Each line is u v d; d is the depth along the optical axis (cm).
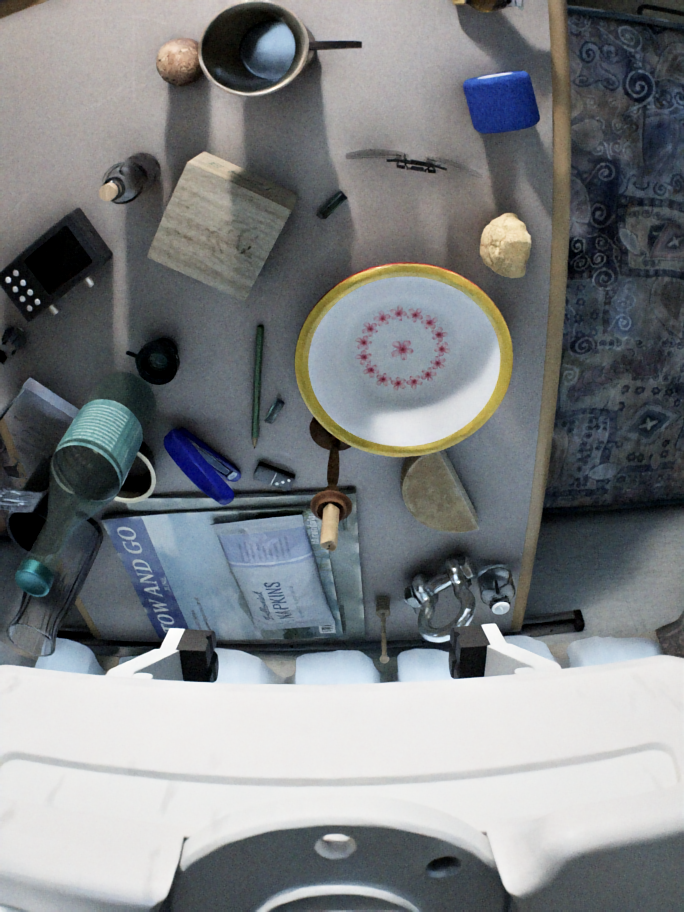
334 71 49.6
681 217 80.3
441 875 8.6
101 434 58.6
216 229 52.4
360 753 11.8
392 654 95.4
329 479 64.4
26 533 73.7
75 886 7.7
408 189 56.3
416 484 73.5
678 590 97.9
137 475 77.2
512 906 8.8
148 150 53.9
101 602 92.5
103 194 46.9
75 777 10.7
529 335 64.9
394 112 51.8
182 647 18.0
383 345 65.5
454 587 79.8
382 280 57.3
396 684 14.6
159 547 83.3
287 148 54.1
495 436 72.6
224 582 86.9
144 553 84.1
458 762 11.4
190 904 8.7
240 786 11.0
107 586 90.1
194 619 92.4
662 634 82.3
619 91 70.5
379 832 8.3
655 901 8.0
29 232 58.4
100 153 53.8
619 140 75.0
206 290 62.8
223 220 52.0
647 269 85.4
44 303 60.6
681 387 97.2
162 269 61.4
